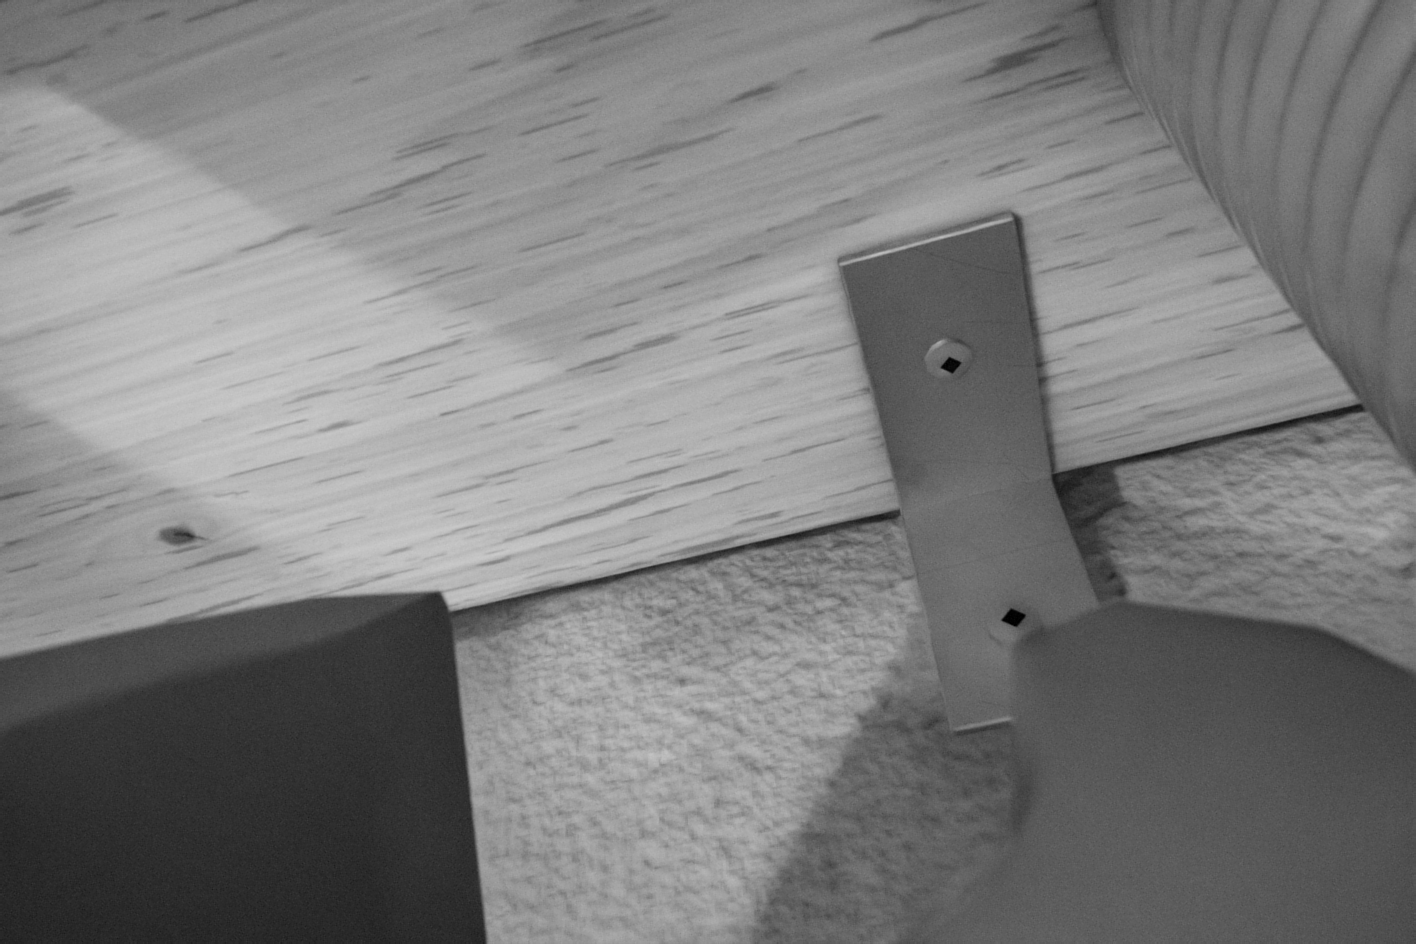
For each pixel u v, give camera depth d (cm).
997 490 19.1
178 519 19.5
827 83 15.0
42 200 15.9
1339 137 8.8
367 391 17.9
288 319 17.1
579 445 18.6
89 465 18.7
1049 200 16.1
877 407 18.0
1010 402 18.0
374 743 8.3
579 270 16.7
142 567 20.1
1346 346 9.4
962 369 17.4
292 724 7.5
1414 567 18.0
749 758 19.0
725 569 22.2
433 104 15.1
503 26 14.5
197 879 6.9
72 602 20.6
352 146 15.4
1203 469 20.6
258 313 17.0
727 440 18.6
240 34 14.5
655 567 22.8
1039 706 5.6
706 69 14.9
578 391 18.0
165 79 14.8
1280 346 17.7
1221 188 11.9
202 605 20.7
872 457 18.9
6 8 14.3
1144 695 5.8
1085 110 15.3
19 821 5.7
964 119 15.4
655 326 17.3
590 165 15.7
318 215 16.1
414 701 9.4
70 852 6.0
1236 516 19.7
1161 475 20.8
